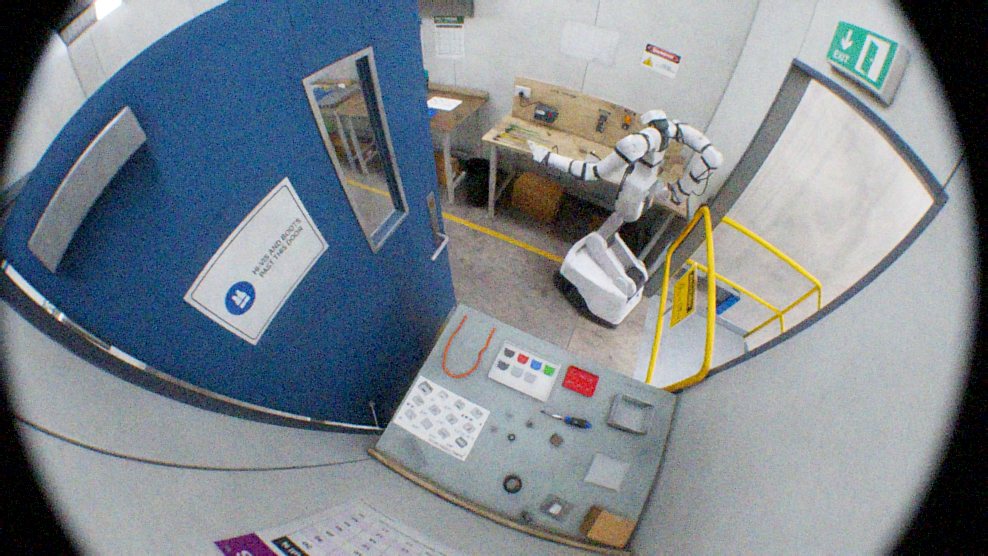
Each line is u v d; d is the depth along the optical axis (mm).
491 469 848
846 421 181
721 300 2429
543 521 737
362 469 633
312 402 751
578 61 1656
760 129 806
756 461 399
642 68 1462
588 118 1779
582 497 779
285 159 418
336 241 650
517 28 1620
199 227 298
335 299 727
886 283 159
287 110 369
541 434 916
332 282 691
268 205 423
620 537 622
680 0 916
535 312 2111
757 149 886
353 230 696
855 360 216
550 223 2576
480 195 2540
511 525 691
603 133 1815
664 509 633
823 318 361
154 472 101
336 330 776
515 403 979
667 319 2074
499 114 2362
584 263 1896
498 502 781
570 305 2144
